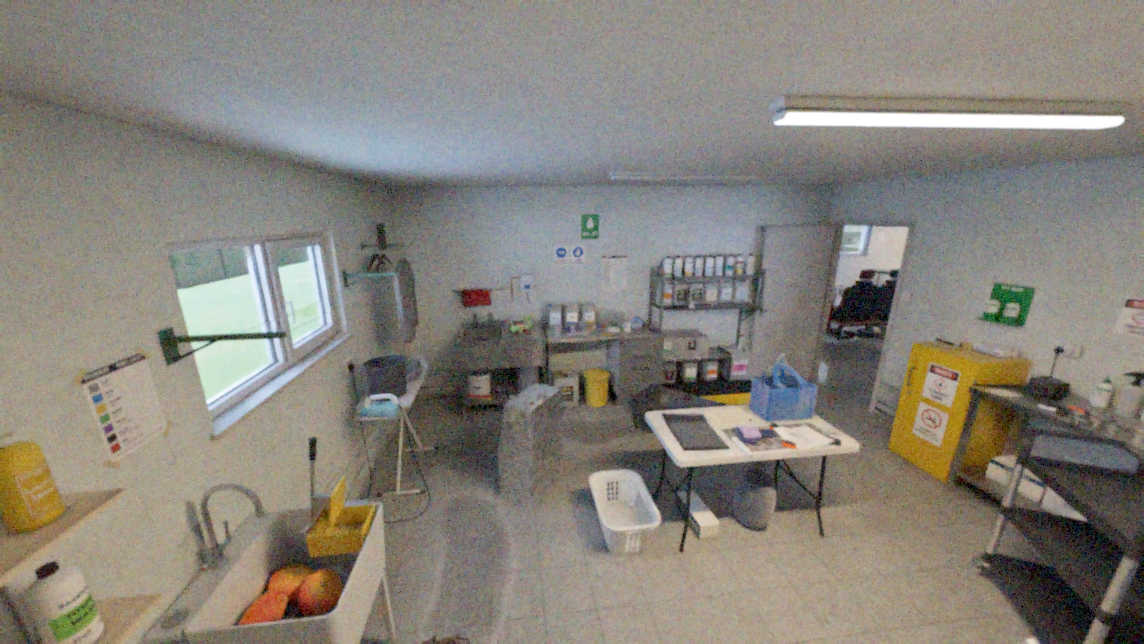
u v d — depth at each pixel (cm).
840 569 244.3
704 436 256.8
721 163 259.9
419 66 86.1
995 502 298.3
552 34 71.8
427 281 444.6
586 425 416.0
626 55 81.7
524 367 431.0
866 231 920.4
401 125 140.6
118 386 122.9
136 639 125.3
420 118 131.1
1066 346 276.0
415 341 460.8
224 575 148.9
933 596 226.3
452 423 423.9
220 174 170.9
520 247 446.5
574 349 485.9
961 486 316.1
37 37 70.1
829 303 499.1
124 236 126.9
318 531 174.8
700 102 117.0
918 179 373.5
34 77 89.3
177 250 155.9
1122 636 187.5
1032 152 229.8
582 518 288.4
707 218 462.2
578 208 442.6
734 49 79.5
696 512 276.4
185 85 96.0
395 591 234.0
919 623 211.6
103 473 117.4
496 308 461.5
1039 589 211.2
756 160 247.6
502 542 268.1
